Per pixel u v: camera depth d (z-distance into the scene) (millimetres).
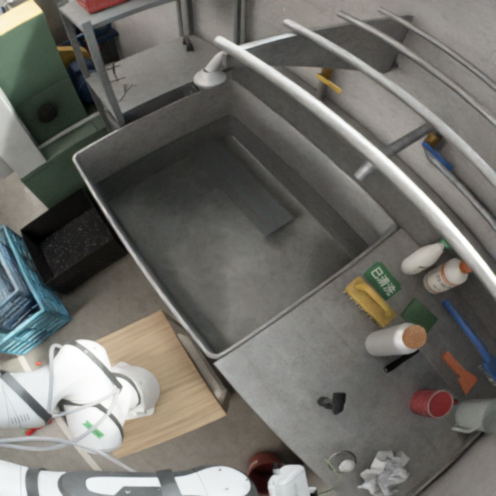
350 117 881
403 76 638
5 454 1235
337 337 809
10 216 1816
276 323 818
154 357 902
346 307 839
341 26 424
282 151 1213
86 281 1688
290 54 434
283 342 801
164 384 874
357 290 816
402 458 676
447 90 565
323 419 728
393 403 743
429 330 808
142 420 828
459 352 795
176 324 1122
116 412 542
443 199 793
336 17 647
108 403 531
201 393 870
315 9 672
